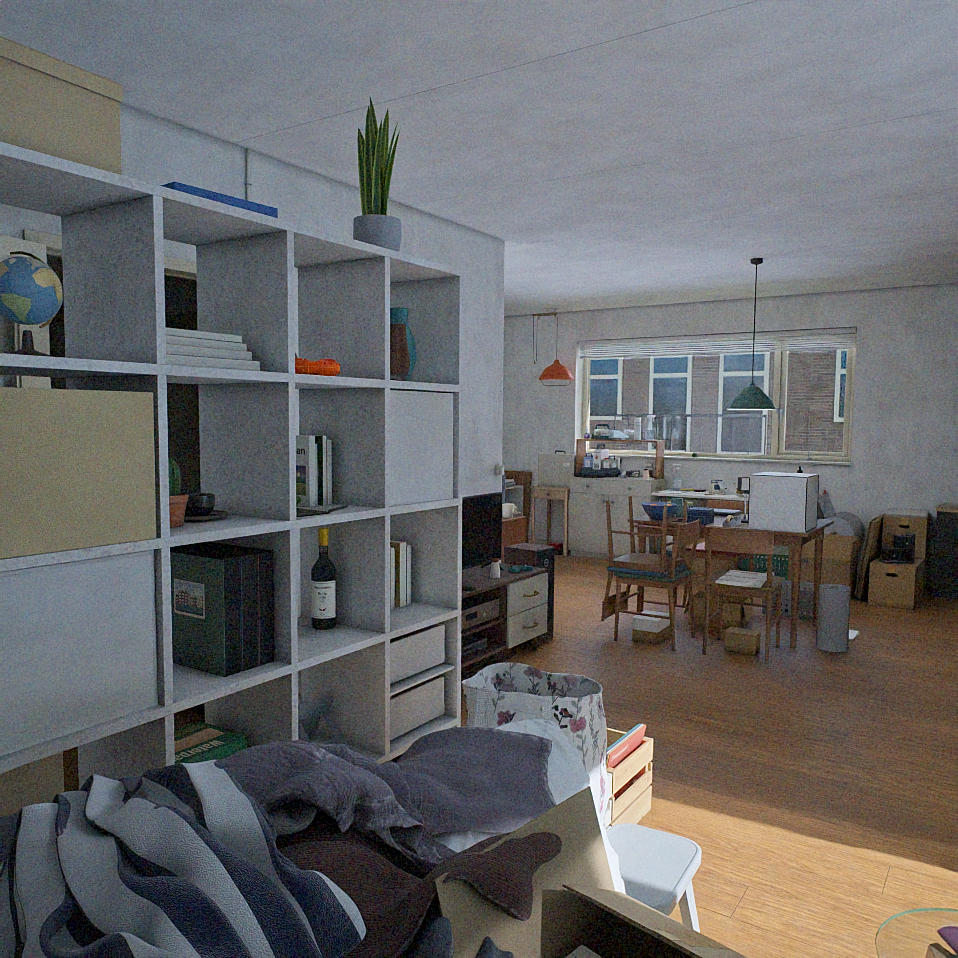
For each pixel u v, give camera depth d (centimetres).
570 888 105.6
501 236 524.3
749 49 257.6
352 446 240.3
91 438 159.0
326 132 336.0
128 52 263.6
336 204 405.6
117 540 164.7
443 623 272.0
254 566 202.3
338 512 223.4
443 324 264.5
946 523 664.0
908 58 263.0
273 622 208.5
